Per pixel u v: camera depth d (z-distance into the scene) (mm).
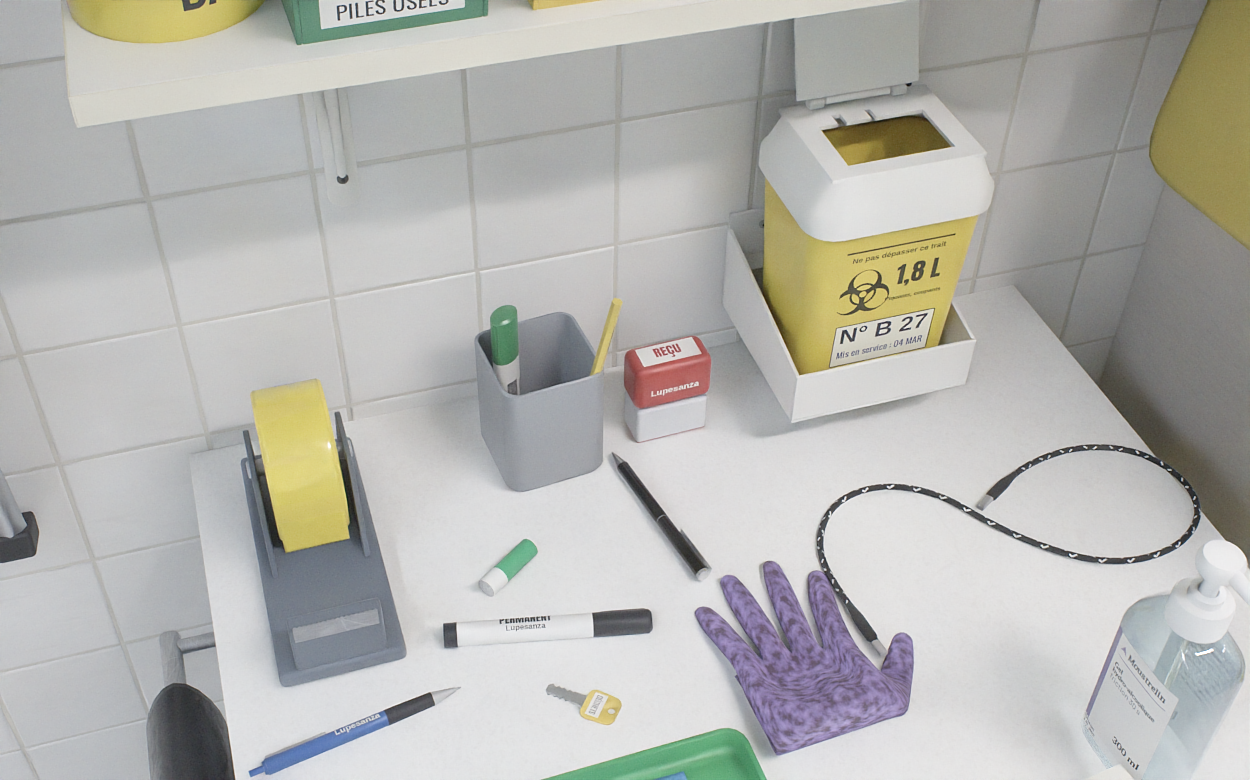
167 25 723
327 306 1049
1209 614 797
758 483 1083
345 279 1038
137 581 1174
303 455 945
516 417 1017
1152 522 1056
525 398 1007
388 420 1130
